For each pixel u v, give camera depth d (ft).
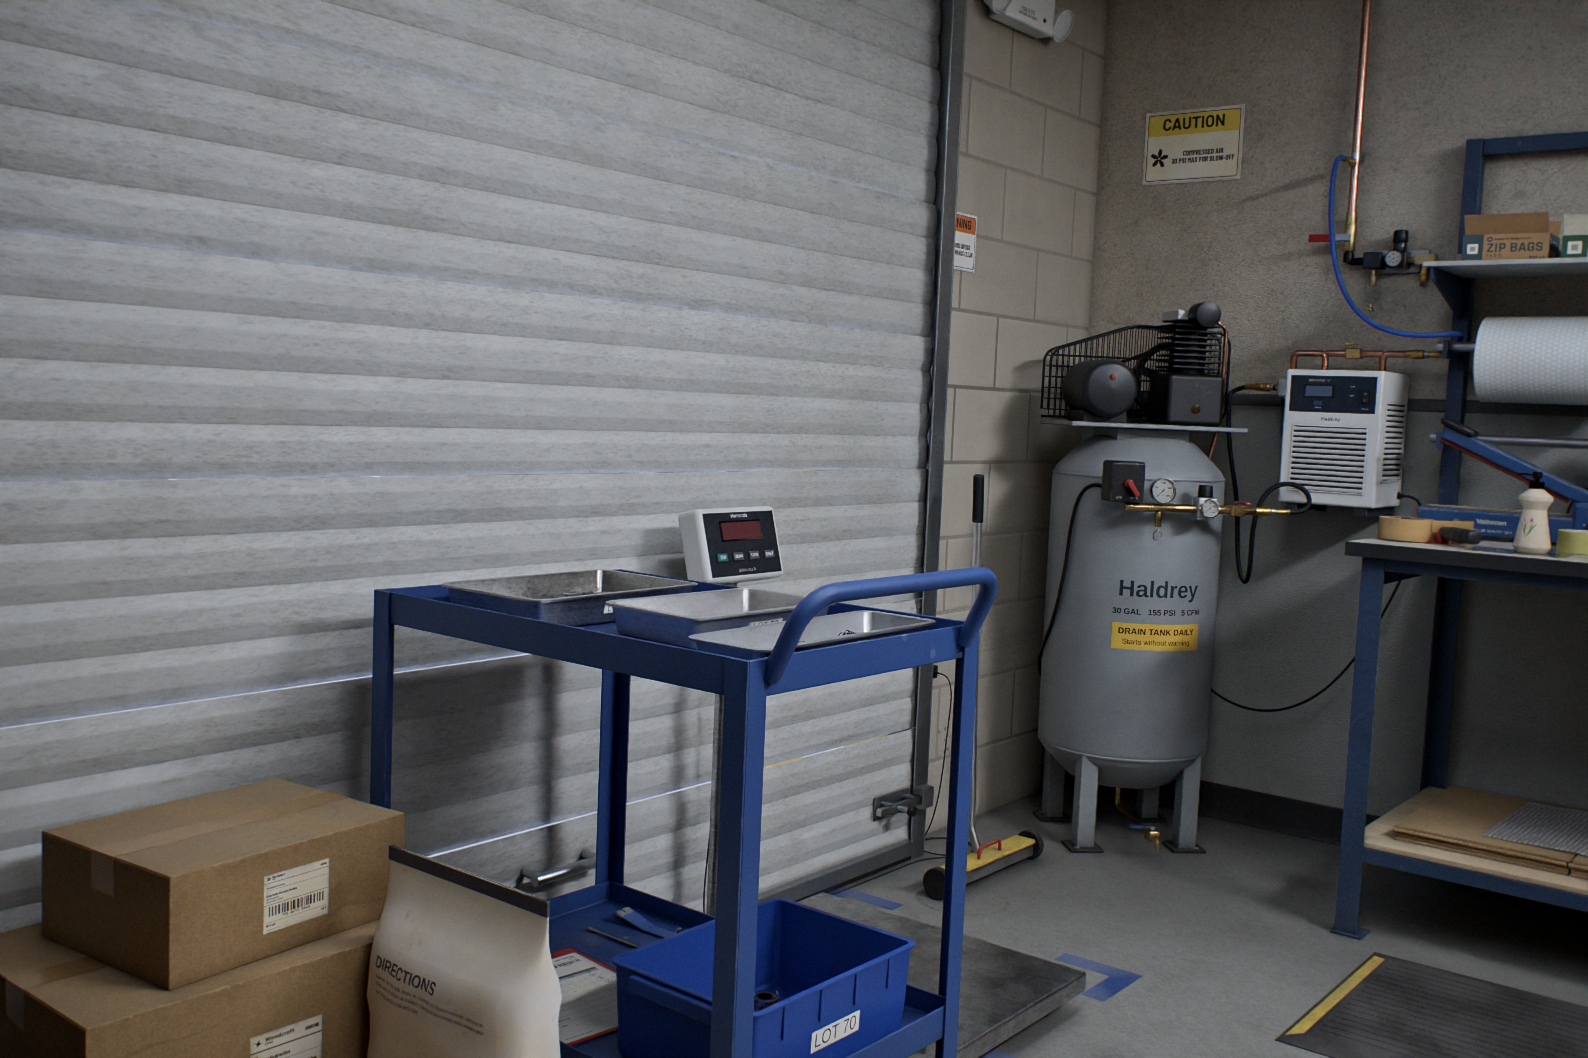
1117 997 9.469
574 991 7.451
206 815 6.442
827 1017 6.622
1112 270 14.341
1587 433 11.796
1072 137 13.945
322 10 7.439
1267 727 13.539
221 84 7.025
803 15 10.515
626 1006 6.705
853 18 10.963
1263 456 13.467
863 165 11.167
